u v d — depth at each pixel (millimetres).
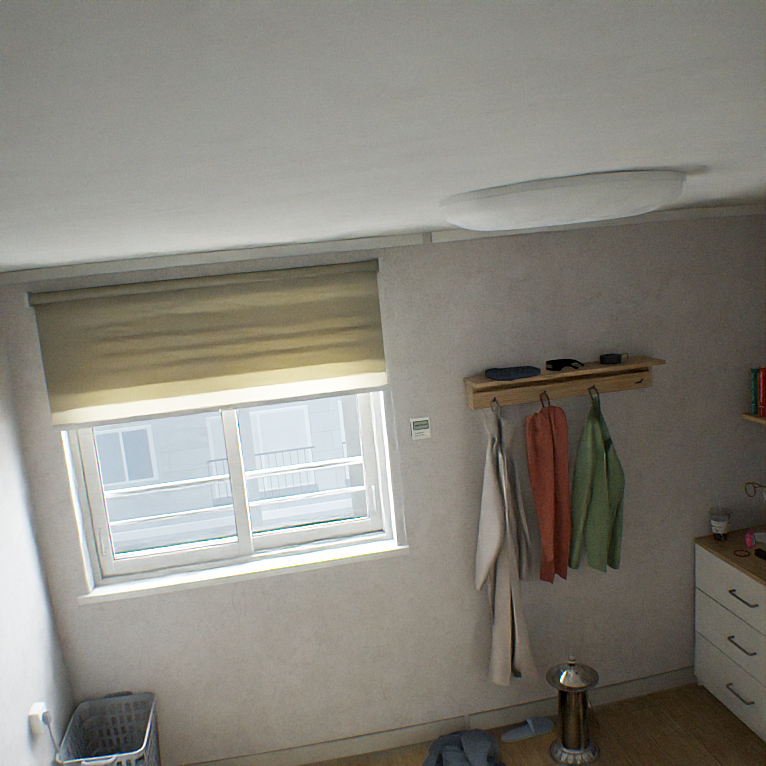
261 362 2933
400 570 3179
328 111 562
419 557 3185
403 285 3003
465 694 3317
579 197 1265
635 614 3406
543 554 3191
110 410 2863
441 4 346
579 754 3044
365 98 530
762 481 3421
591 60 477
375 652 3214
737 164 1278
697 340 3259
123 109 486
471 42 415
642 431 3277
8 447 2686
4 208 912
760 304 3288
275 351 2936
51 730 2545
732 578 3092
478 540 3086
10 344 2783
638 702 3415
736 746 2998
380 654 3219
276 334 2930
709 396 3308
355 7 340
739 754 2945
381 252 2969
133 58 379
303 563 3078
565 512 3122
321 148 726
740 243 3229
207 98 483
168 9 315
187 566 3114
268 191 1044
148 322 2843
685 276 3206
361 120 608
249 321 2906
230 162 757
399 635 3221
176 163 729
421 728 3293
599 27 403
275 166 815
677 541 3387
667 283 3196
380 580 3170
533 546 3268
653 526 3354
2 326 2769
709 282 3229
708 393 3305
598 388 3111
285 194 1103
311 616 3141
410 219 2020
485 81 513
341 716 3231
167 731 3108
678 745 3063
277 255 2885
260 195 1084
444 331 3060
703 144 964
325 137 669
